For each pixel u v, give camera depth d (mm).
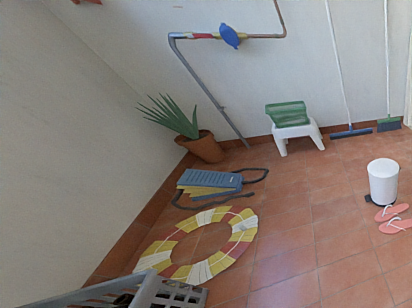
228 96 1119
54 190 583
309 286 655
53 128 623
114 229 699
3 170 505
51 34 694
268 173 1134
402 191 1038
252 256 734
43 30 675
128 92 916
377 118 1635
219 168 1161
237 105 1169
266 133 1365
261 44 1007
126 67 887
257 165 1194
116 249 681
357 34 1136
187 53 929
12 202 503
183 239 784
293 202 957
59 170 607
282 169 1168
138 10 787
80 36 779
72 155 649
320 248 766
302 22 1005
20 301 471
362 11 1066
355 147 1394
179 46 902
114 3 754
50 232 551
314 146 1392
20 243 496
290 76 1164
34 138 576
